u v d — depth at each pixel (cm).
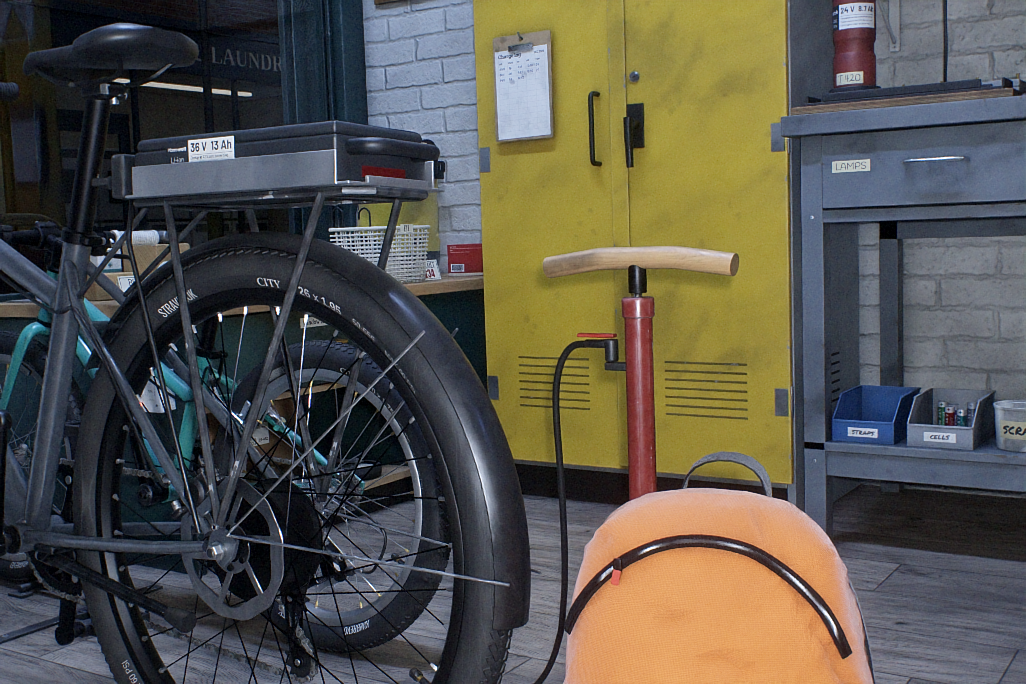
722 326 260.2
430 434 118.3
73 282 145.4
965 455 223.9
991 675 170.9
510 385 292.8
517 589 114.1
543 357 286.6
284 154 118.1
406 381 119.2
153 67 145.4
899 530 252.2
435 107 358.9
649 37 263.1
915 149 222.6
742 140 253.5
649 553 103.1
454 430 115.7
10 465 159.3
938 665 175.4
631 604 102.0
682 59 259.2
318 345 187.6
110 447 146.2
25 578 233.5
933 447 229.0
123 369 143.3
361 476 280.1
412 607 179.7
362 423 303.7
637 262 139.6
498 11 284.1
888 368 285.0
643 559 103.4
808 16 257.1
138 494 203.5
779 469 256.2
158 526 150.2
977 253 276.9
